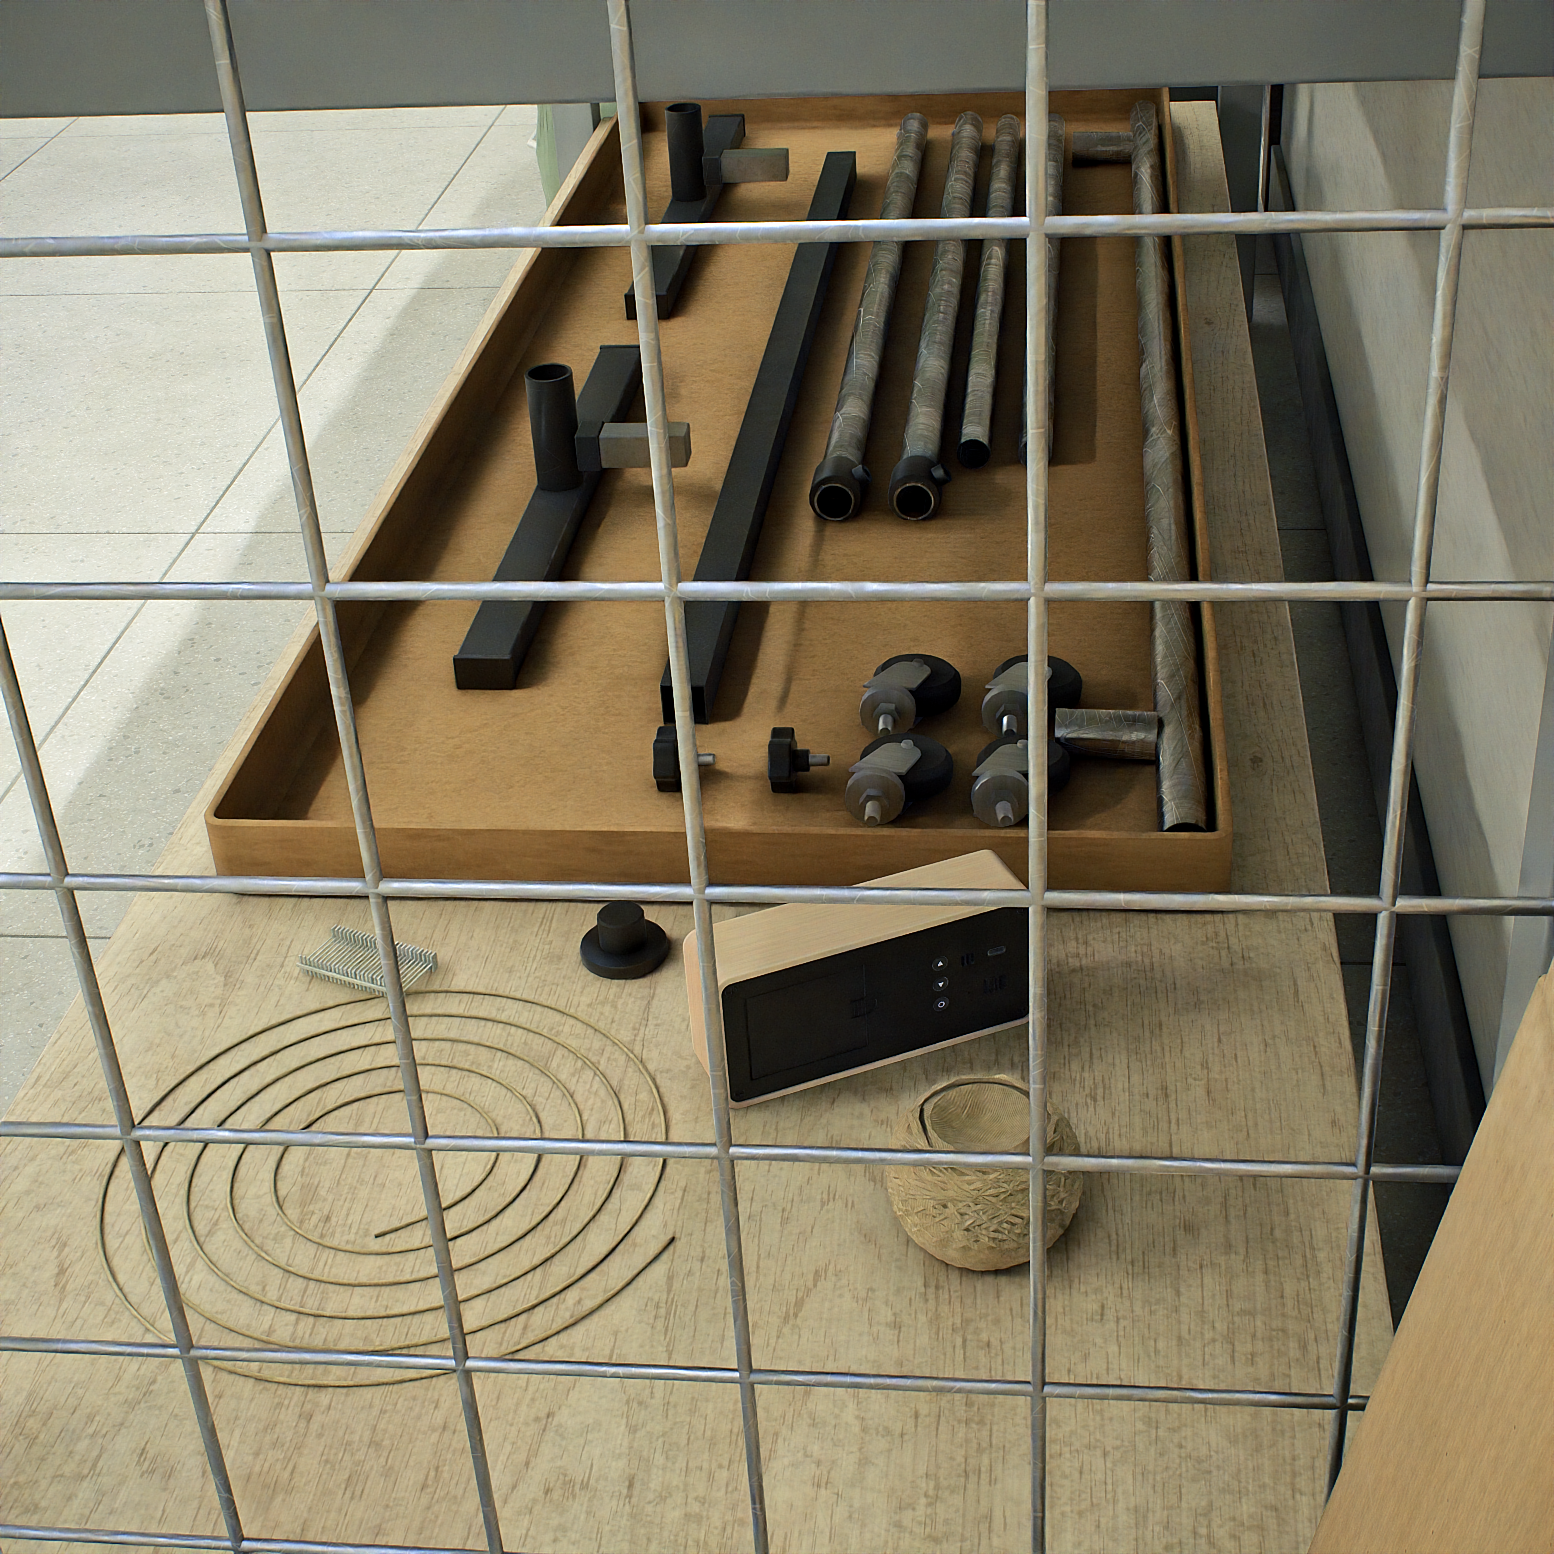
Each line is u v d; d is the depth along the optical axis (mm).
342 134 3075
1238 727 1255
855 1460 843
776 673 1325
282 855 1156
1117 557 1421
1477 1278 444
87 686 1834
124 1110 553
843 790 1216
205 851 1213
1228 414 1603
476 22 524
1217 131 2140
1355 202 1830
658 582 463
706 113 2217
